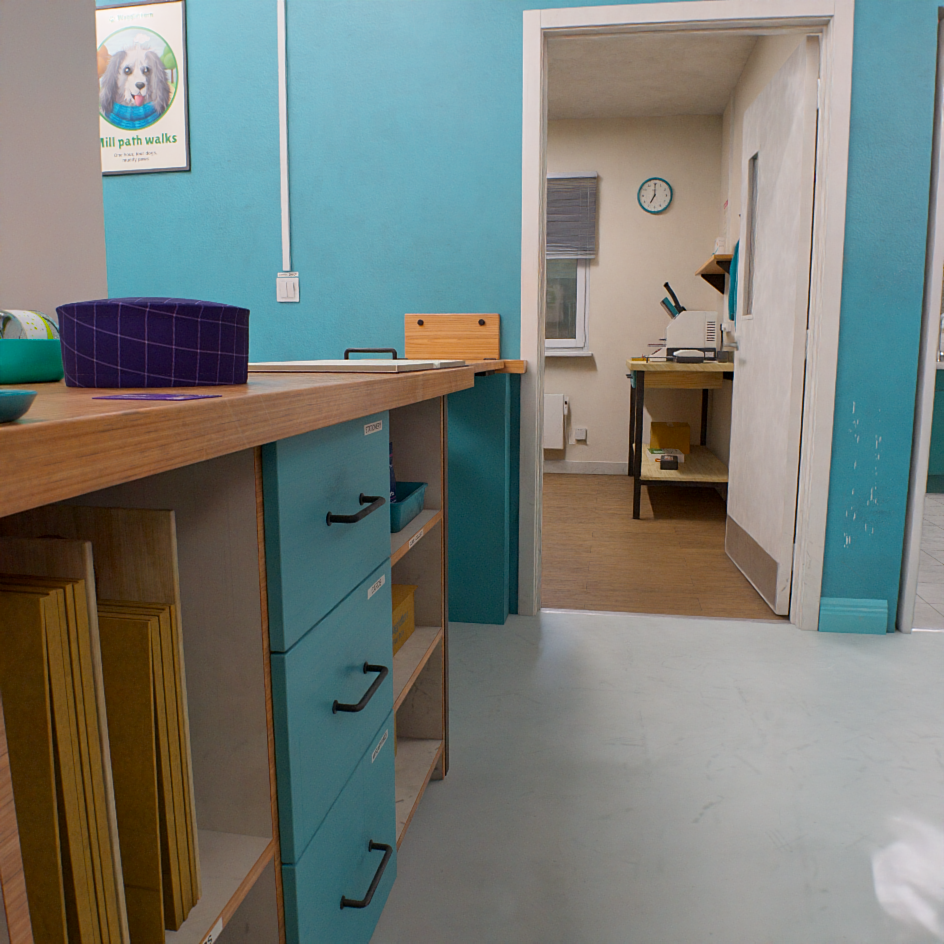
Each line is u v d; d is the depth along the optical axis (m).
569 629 2.777
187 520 0.823
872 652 2.548
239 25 2.783
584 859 1.510
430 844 1.557
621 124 5.814
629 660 2.498
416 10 2.675
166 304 0.761
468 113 2.699
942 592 3.177
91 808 0.593
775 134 2.989
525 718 2.103
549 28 2.607
